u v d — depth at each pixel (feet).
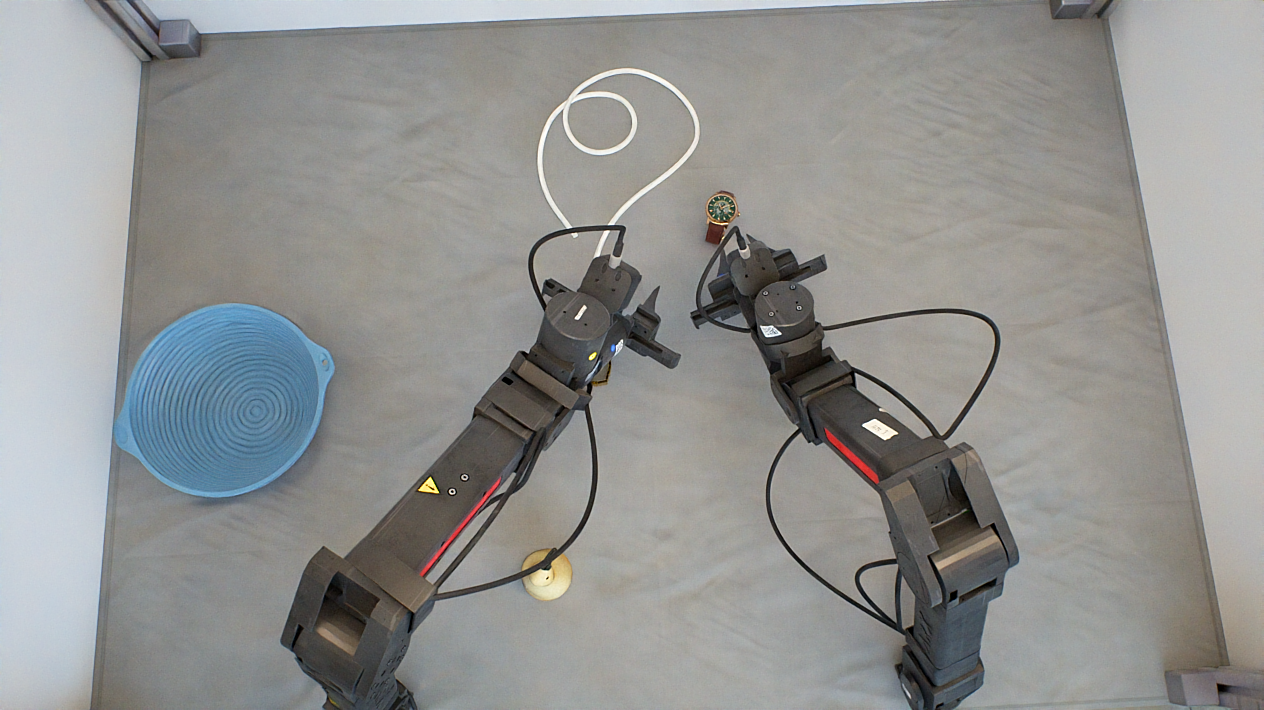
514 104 4.079
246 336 3.708
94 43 3.747
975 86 4.113
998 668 3.548
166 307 3.857
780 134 4.054
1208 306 3.573
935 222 3.964
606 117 4.067
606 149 4.013
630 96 4.091
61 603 3.352
